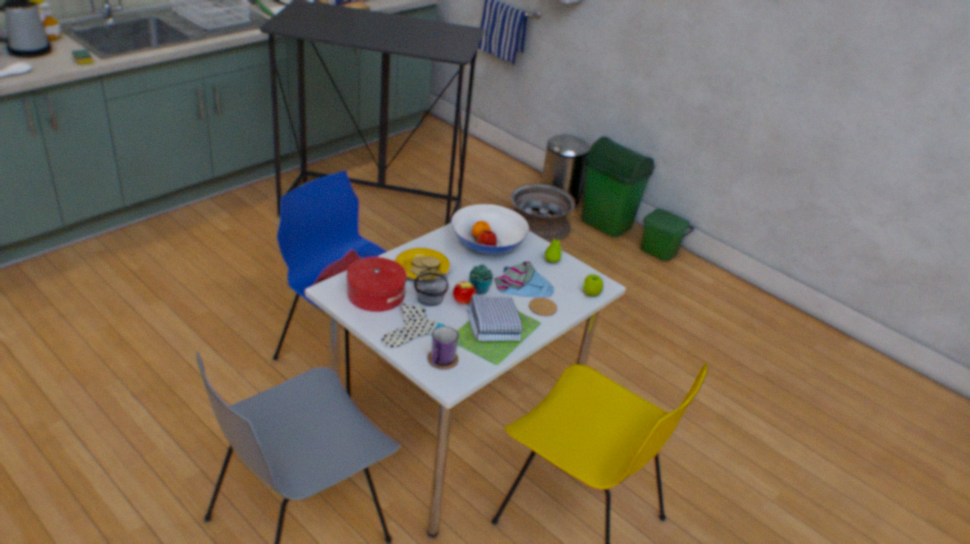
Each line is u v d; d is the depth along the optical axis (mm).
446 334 2496
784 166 3990
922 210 3608
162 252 4033
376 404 3337
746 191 4186
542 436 2659
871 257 3850
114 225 4143
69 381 3265
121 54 3720
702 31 4033
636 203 4543
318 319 3739
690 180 4399
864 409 3623
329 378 2776
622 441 2702
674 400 3543
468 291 2698
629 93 4470
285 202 3086
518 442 3248
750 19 3840
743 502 3116
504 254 3014
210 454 3039
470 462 3138
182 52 3852
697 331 3961
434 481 2679
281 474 2437
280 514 2418
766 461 3304
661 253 4419
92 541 2693
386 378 3468
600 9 4403
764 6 3771
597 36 4480
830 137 3778
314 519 2853
